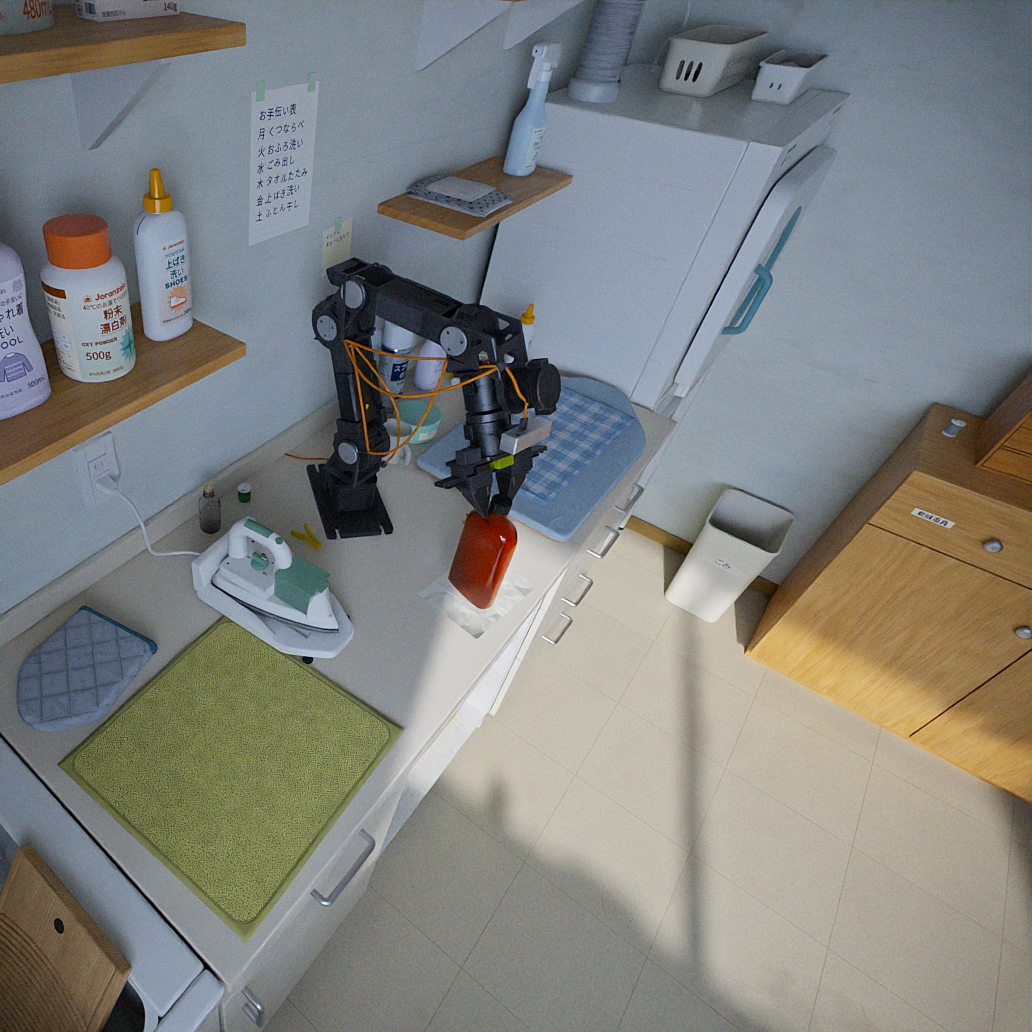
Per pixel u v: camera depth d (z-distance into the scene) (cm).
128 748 94.0
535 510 128.9
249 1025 116.8
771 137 127.3
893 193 161.7
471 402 97.3
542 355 173.5
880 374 180.5
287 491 134.7
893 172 160.0
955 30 143.2
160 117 83.4
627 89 155.1
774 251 165.4
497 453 98.4
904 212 162.1
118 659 101.7
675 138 131.8
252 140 96.2
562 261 158.1
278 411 136.2
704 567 211.7
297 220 112.0
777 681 206.0
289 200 108.1
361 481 124.9
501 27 129.8
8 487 93.6
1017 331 159.7
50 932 78.8
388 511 131.3
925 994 148.2
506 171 142.0
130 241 89.0
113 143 80.3
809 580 186.7
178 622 110.5
